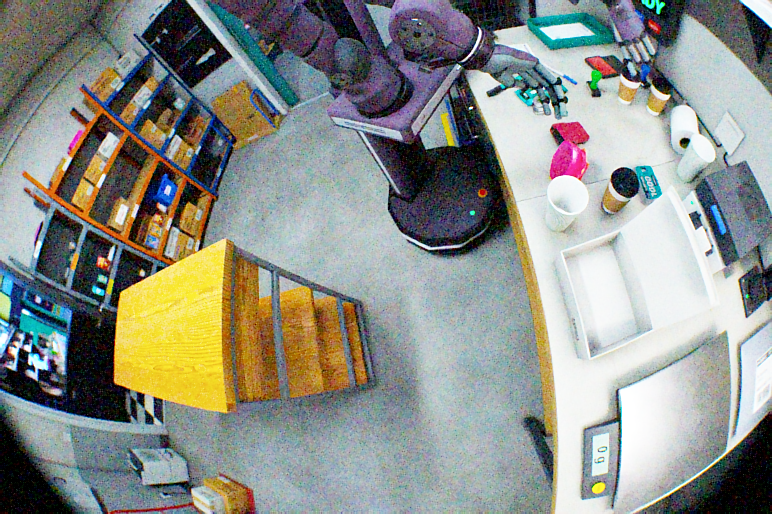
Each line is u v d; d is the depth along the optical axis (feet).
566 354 1.188
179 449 4.085
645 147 1.518
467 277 4.458
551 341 1.266
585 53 2.217
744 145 0.722
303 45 1.489
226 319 1.927
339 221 6.069
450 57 1.029
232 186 8.621
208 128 8.648
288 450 3.686
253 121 9.152
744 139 0.709
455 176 4.568
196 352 1.790
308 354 3.158
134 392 5.725
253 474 3.450
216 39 6.403
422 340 4.183
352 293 5.083
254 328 2.328
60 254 3.406
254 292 2.568
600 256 1.359
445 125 6.355
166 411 4.914
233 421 4.312
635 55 1.087
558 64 2.272
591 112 1.870
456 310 4.244
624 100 1.718
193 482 3.385
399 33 0.934
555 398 1.080
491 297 4.132
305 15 1.357
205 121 8.922
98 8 3.661
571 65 2.204
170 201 6.768
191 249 7.212
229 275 2.189
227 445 3.978
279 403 2.005
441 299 4.433
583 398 1.001
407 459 3.118
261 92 8.596
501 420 3.028
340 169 6.893
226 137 10.237
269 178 7.915
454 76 2.438
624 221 1.386
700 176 1.170
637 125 1.625
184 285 2.269
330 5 2.096
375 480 3.007
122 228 5.075
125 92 6.038
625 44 1.079
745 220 0.587
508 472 2.462
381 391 3.930
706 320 0.768
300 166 7.592
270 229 6.791
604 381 0.993
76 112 4.086
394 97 2.126
